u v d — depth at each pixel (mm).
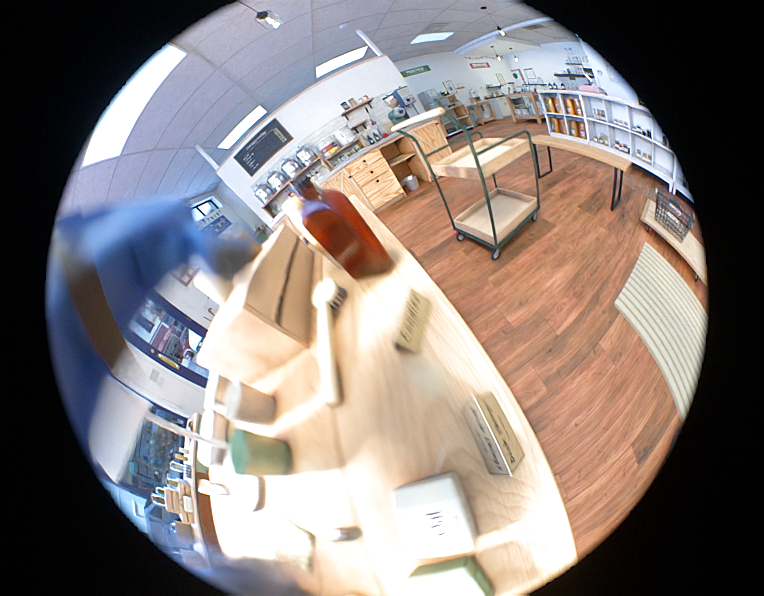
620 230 489
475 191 1664
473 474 103
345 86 1495
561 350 586
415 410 174
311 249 669
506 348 775
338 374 258
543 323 712
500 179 1560
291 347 317
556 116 1024
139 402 95
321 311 311
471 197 1636
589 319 539
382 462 152
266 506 149
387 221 2249
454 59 2119
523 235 1051
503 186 1466
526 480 72
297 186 216
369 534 92
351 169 2005
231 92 894
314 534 102
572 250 753
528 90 1443
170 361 1324
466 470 109
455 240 1408
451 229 1512
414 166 2406
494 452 92
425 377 191
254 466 144
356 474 153
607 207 604
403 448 153
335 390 225
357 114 1861
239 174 1960
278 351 316
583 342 519
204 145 1527
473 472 105
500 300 932
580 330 555
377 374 226
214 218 3321
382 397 203
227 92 837
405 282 295
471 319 978
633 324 312
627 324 347
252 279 56
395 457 150
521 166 1495
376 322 279
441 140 1907
